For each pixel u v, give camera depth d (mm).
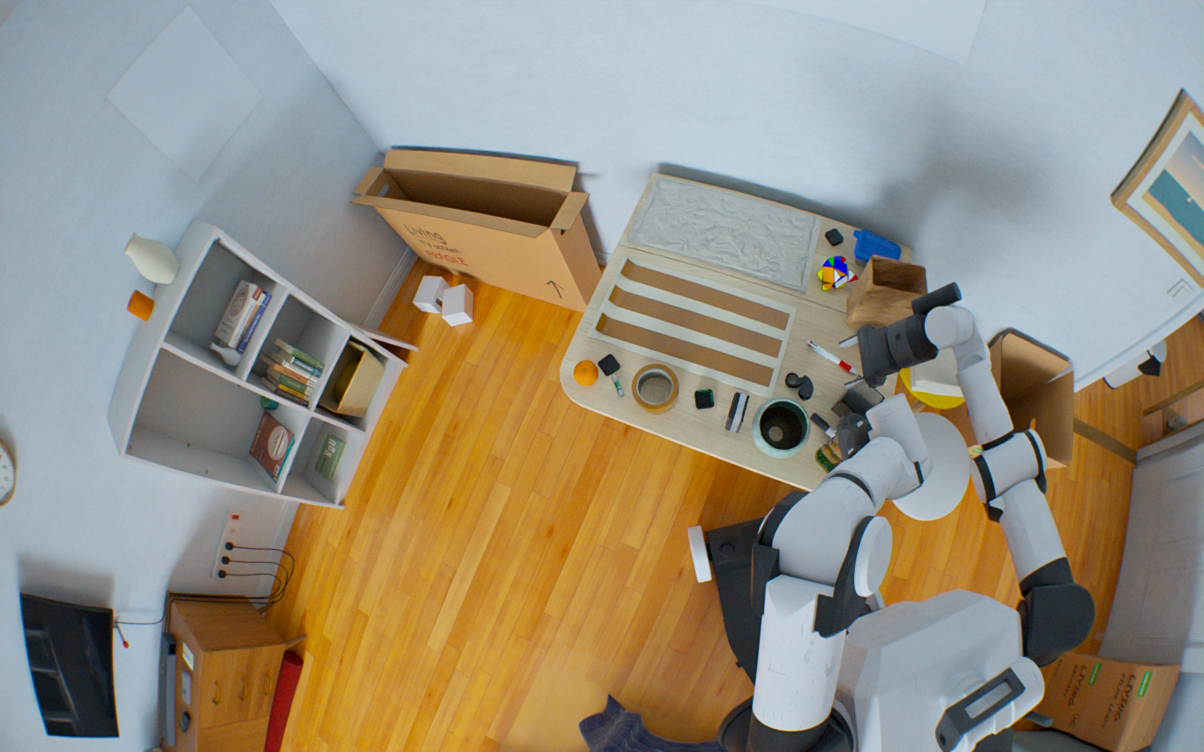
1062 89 410
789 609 349
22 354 471
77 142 491
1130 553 933
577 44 958
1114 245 569
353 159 1684
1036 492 439
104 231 727
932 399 1147
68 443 700
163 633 1003
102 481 859
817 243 1082
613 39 908
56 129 381
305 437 1899
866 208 1062
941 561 1330
